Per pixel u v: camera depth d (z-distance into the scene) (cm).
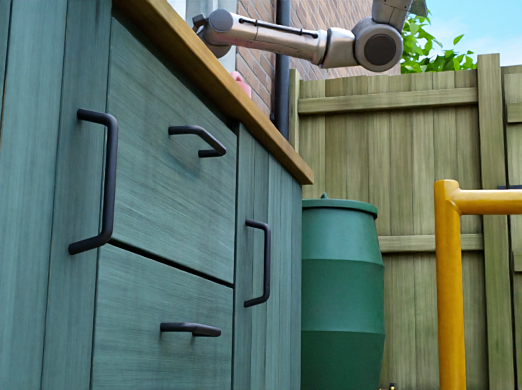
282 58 399.1
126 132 98.9
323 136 402.8
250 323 146.7
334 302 323.2
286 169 180.1
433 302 374.1
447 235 270.5
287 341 172.6
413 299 376.5
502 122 374.8
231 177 139.0
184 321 115.2
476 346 365.9
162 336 107.3
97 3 92.7
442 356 264.6
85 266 87.6
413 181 388.0
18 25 76.6
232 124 145.3
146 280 103.0
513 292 360.3
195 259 120.4
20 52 76.8
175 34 110.4
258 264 153.2
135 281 99.8
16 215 75.1
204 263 124.2
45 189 80.2
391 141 394.5
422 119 392.5
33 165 78.3
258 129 151.6
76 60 87.4
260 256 154.7
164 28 108.6
